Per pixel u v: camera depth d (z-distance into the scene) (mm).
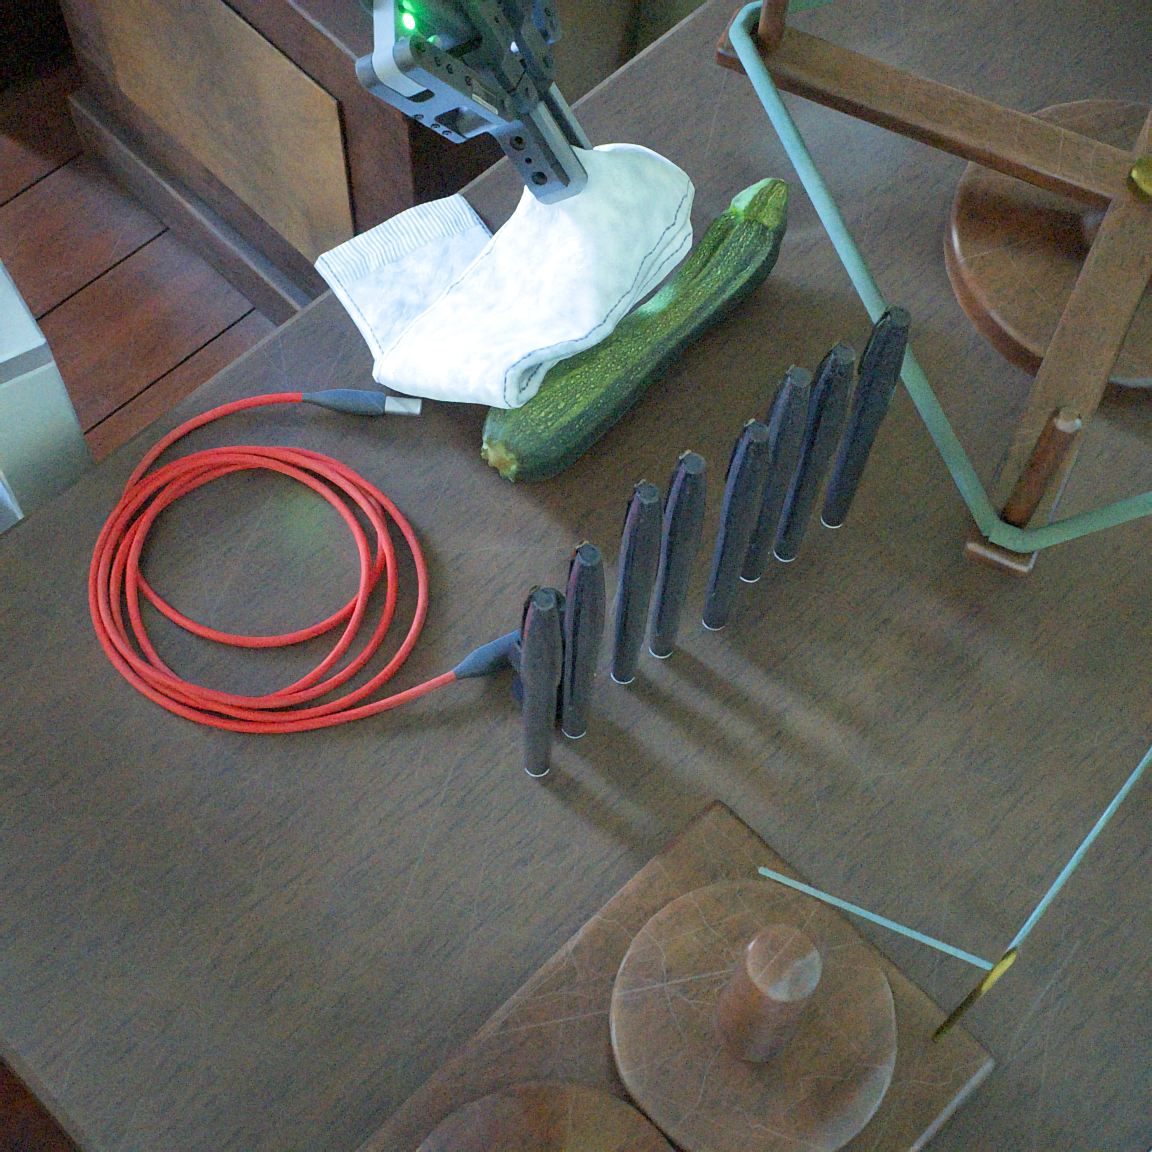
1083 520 679
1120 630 723
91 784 677
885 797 687
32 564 716
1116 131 814
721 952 611
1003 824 684
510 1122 578
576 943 632
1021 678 712
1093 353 723
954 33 860
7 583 712
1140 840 684
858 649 714
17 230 1663
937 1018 625
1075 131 814
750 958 537
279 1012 642
